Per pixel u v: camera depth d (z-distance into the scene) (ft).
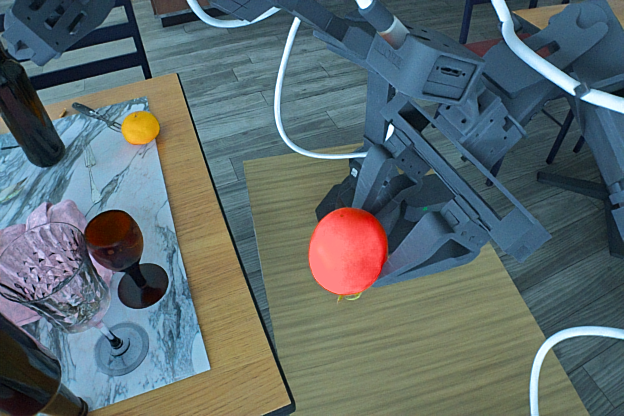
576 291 4.456
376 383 2.090
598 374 3.802
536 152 6.088
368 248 0.861
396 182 1.044
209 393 1.459
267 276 2.530
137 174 2.221
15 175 2.214
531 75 0.744
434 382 2.089
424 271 0.898
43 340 1.564
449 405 2.006
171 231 1.959
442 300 2.420
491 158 0.845
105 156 2.322
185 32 8.673
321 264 0.868
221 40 8.385
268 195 2.984
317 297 2.436
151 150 2.356
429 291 2.463
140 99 2.710
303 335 2.273
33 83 3.521
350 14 1.746
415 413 1.983
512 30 0.738
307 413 1.986
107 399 1.422
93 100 2.724
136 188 2.149
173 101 2.700
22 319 1.584
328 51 8.054
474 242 0.828
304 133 6.303
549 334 4.112
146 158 2.309
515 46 0.700
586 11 0.705
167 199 2.098
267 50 8.073
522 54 0.688
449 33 8.744
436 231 0.778
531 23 3.664
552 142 6.262
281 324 2.317
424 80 0.603
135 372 1.496
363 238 0.858
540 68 0.668
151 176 2.211
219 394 1.458
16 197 2.098
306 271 2.558
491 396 2.030
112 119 2.562
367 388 2.073
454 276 2.533
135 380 1.475
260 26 8.825
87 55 8.075
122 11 9.566
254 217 2.845
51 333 1.587
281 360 2.173
